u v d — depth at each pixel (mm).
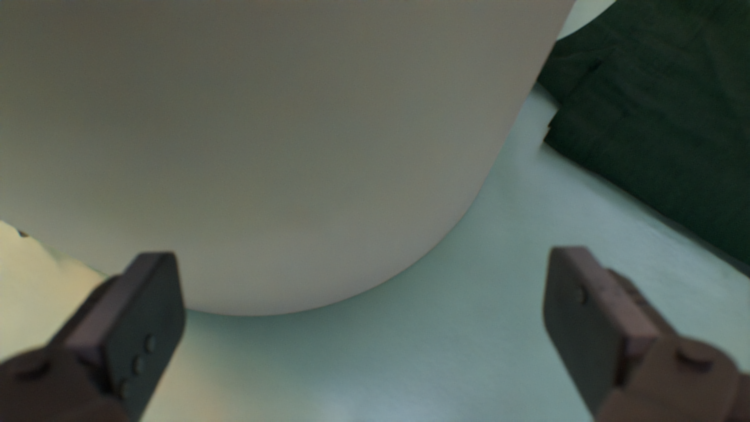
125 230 148
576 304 113
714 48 321
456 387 255
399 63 107
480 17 110
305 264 198
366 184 152
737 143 294
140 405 106
